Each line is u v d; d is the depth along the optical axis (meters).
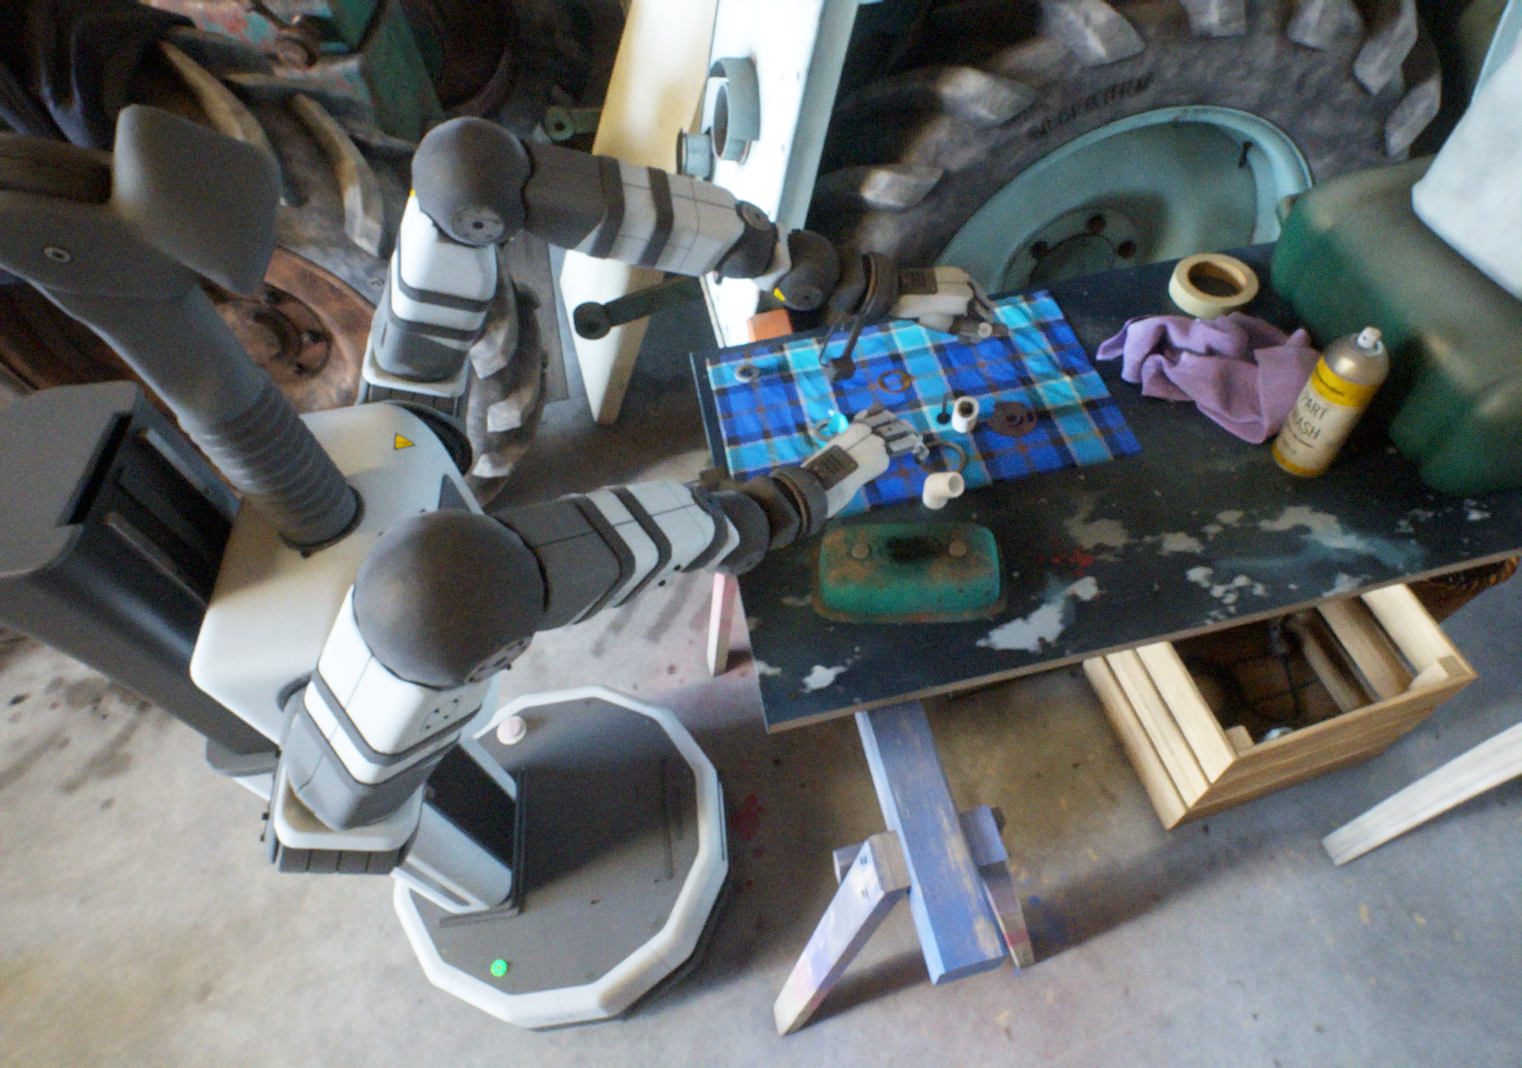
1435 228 0.934
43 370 1.547
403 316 0.733
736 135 1.159
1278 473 0.993
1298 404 0.946
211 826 1.652
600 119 2.214
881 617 0.903
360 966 1.495
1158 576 0.922
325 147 1.297
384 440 0.756
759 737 1.707
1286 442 0.976
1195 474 0.998
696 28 1.649
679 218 0.710
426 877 1.138
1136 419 1.050
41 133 1.161
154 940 1.540
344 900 1.562
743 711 1.740
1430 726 1.652
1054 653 0.875
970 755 1.666
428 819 1.065
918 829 0.804
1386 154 1.330
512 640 0.436
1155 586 0.915
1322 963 1.427
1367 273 0.959
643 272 1.891
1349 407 0.895
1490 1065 1.352
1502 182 0.859
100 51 1.168
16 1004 1.512
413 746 0.491
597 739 1.461
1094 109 1.148
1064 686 1.739
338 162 1.297
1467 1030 1.373
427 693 0.437
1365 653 1.562
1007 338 1.142
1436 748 1.626
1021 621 0.898
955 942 0.747
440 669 0.421
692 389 2.275
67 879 1.615
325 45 1.737
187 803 1.681
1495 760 1.222
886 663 0.877
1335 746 1.426
